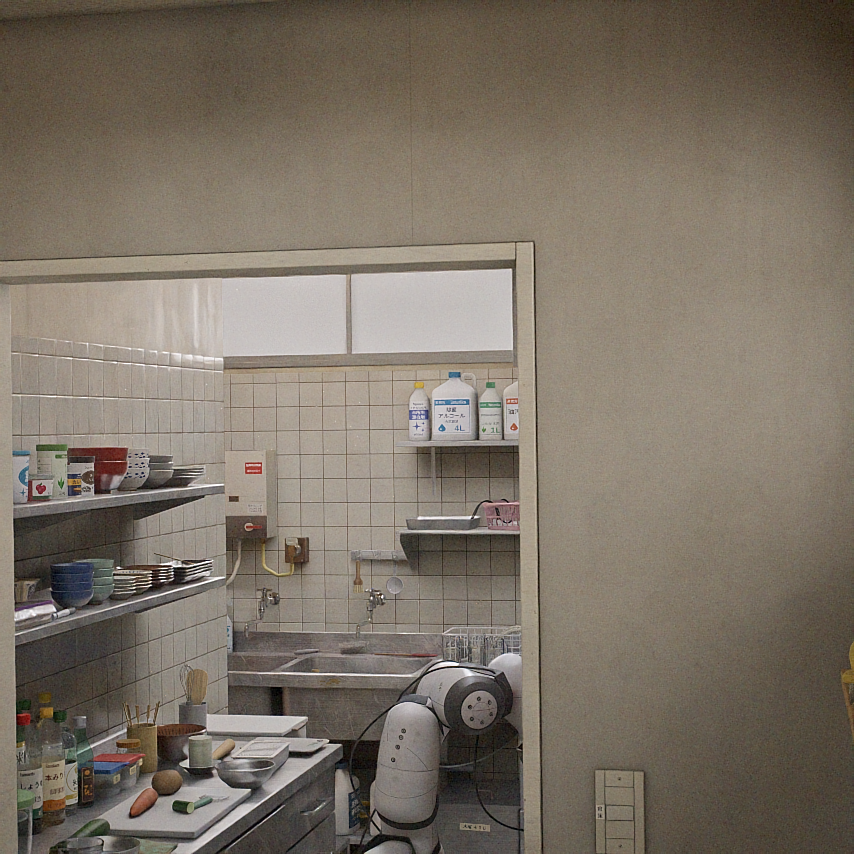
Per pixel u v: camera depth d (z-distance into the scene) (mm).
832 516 2355
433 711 2966
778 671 2371
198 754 4423
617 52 2416
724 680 2387
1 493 2711
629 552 2415
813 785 2361
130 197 2573
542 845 2443
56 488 3935
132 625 4858
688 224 2396
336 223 2505
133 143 2572
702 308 2392
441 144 2471
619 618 2418
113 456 4218
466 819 6538
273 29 2525
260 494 7092
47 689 4298
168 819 3843
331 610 7170
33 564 4228
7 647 2725
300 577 7198
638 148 2410
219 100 2543
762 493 2375
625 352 2415
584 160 2427
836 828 2355
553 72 2436
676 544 2400
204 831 3798
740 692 2382
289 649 7191
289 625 7209
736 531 2383
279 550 7220
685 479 2397
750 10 2377
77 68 2591
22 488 3720
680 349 2398
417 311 7162
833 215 2353
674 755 2402
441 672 2993
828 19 2354
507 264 2517
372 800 6582
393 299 7184
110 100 2580
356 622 7147
